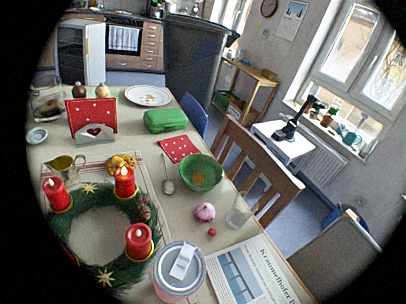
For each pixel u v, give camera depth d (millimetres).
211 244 464
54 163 431
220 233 498
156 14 2730
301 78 2056
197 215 498
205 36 1508
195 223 501
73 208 377
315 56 1936
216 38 1519
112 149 626
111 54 2659
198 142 814
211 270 402
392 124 1397
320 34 1748
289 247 1267
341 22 1651
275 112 2256
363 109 1615
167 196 545
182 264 261
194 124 1029
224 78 3095
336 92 1821
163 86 2947
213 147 800
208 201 576
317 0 1634
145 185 549
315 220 1555
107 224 416
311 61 1955
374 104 1510
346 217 459
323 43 1866
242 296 368
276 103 2230
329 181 1639
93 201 418
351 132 1580
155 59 3096
